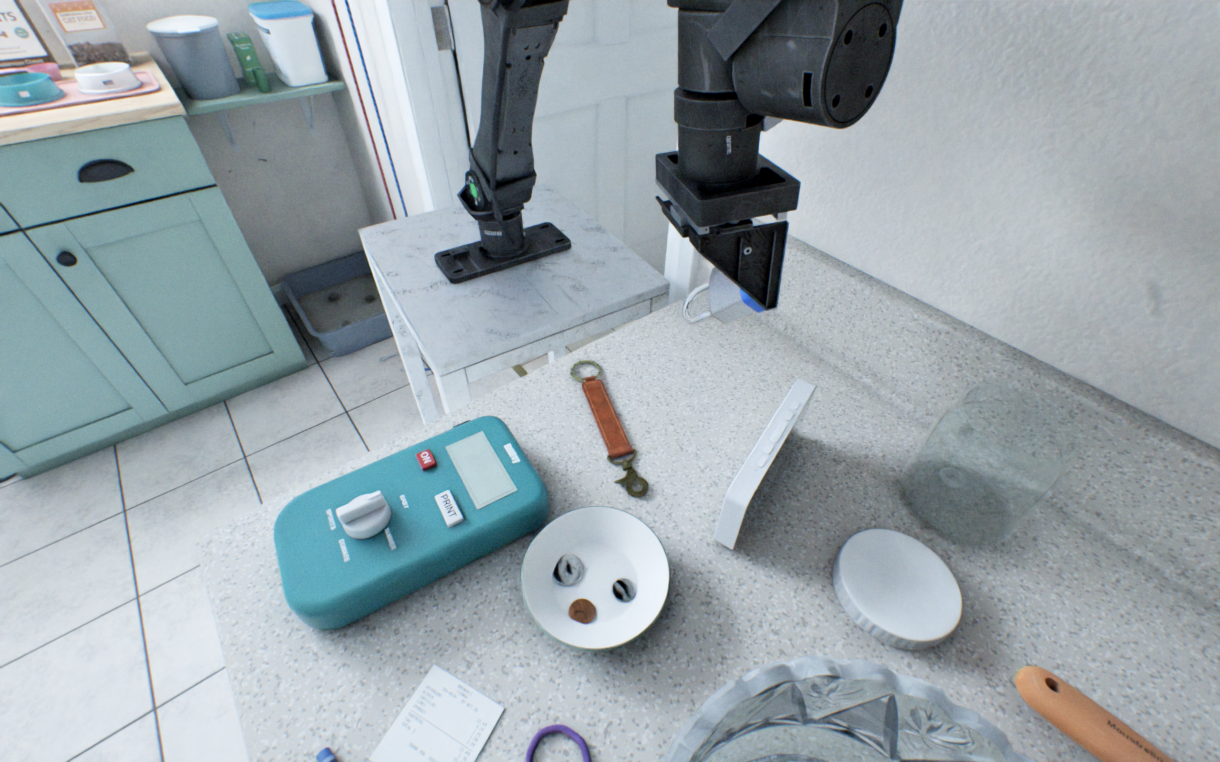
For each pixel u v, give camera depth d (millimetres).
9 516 1460
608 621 382
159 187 1309
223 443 1651
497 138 563
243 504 1496
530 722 344
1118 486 427
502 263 749
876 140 487
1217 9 307
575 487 474
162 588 1322
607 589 399
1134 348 402
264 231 1993
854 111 292
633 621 374
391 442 508
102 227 1283
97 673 1183
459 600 400
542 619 369
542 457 497
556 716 346
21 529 1432
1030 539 442
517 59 521
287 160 1915
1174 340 382
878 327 537
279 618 389
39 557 1376
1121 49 343
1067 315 427
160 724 1115
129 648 1221
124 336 1433
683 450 505
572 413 537
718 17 306
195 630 1251
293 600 364
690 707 351
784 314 628
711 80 327
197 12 1570
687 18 317
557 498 465
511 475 439
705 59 322
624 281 737
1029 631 389
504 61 492
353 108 1755
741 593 407
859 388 568
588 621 381
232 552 425
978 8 391
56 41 1434
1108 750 309
